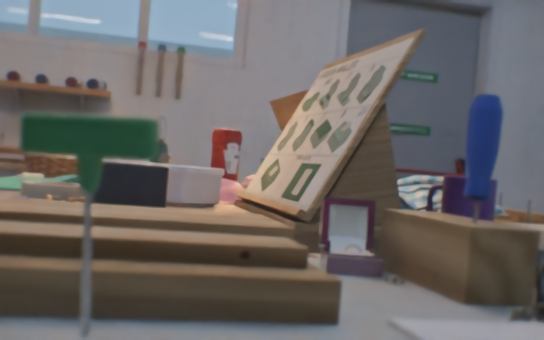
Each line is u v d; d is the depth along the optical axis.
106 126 0.371
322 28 4.041
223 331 0.430
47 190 1.118
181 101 3.860
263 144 3.980
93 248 0.476
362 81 1.068
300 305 0.466
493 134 0.637
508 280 0.600
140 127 0.370
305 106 1.316
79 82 3.613
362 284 0.654
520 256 0.602
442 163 4.373
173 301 0.446
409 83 4.301
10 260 0.443
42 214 0.618
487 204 1.018
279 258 0.509
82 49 3.752
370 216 0.766
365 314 0.517
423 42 4.314
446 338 0.357
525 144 4.388
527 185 4.402
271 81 3.979
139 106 3.806
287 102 2.027
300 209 0.924
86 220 0.385
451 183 1.033
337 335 0.444
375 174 0.995
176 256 0.490
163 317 0.445
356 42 4.208
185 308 0.448
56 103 3.701
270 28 3.967
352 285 0.643
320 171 0.985
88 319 0.390
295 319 0.466
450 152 4.384
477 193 0.640
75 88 3.529
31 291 0.425
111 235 0.493
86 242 0.385
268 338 0.422
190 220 0.662
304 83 4.026
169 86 3.841
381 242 0.771
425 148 4.342
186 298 0.448
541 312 0.535
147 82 3.811
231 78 3.923
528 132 4.391
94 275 0.433
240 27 3.955
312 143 1.113
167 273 0.444
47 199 0.981
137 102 3.802
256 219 0.738
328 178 0.937
